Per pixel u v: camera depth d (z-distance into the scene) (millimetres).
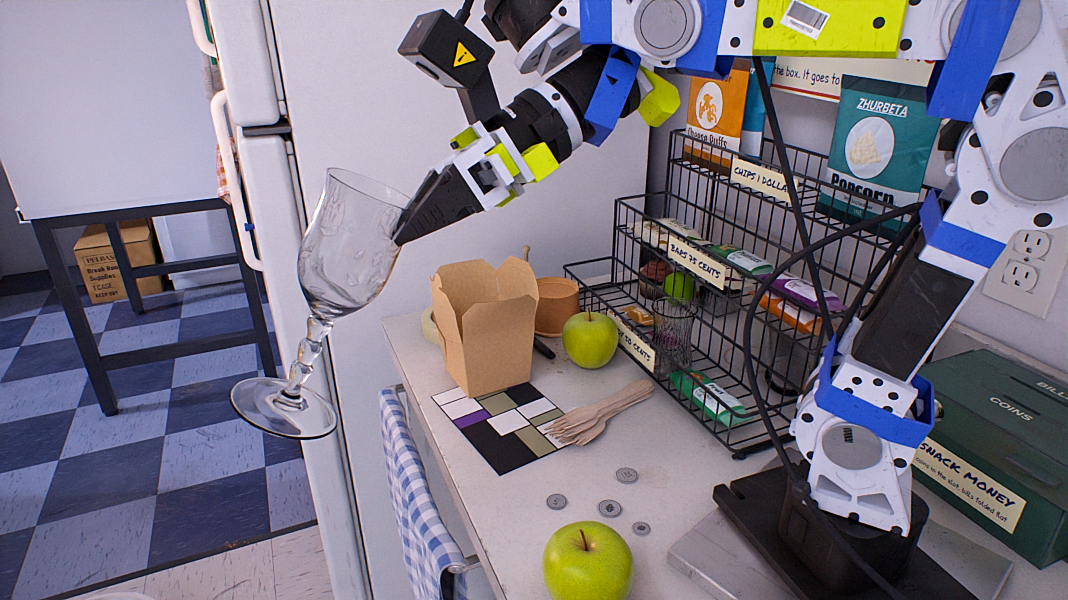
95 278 3040
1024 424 591
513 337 800
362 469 1205
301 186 969
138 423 2248
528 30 488
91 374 2202
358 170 979
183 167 2039
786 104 982
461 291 876
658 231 985
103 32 1823
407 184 1018
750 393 807
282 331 1037
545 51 497
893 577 538
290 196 958
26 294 3182
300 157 939
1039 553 576
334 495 1204
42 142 1872
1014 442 573
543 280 1003
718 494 630
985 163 382
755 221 1092
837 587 526
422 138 998
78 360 2625
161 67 1909
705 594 559
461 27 429
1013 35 345
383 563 1320
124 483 1981
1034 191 368
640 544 609
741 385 826
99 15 1804
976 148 381
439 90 978
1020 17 341
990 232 395
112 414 2285
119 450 2120
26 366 2588
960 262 409
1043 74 348
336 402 1140
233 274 3291
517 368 828
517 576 578
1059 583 566
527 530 626
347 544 1263
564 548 523
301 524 1825
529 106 482
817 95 862
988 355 697
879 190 705
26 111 1829
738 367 881
